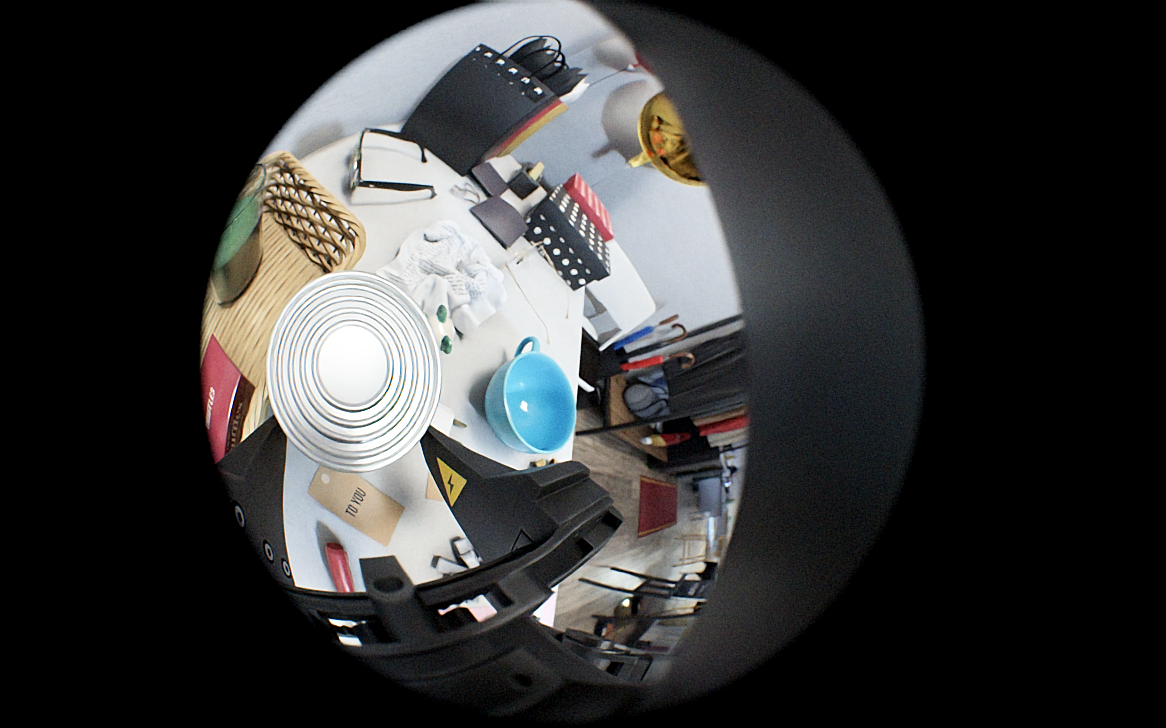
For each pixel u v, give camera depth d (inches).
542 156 27.07
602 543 2.74
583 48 9.73
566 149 25.91
